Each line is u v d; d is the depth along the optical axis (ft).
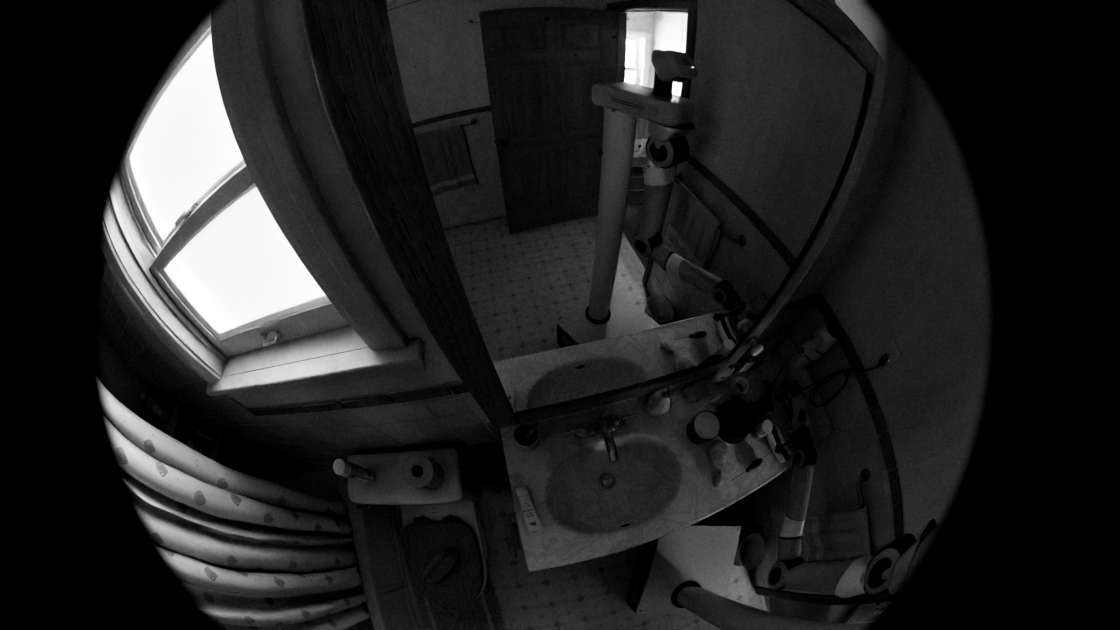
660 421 2.907
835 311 2.188
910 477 0.722
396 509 4.563
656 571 3.075
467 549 3.124
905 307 1.152
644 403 3.045
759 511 3.477
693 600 2.250
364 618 2.123
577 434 2.853
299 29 0.312
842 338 2.081
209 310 1.160
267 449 2.976
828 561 0.840
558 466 2.753
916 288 0.978
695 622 2.787
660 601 2.722
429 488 2.679
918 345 0.976
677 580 2.909
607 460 3.064
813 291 2.359
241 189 0.745
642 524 2.280
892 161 0.889
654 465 2.907
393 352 1.525
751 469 2.376
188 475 0.786
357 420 2.334
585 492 2.896
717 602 1.842
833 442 2.135
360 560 2.942
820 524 1.793
